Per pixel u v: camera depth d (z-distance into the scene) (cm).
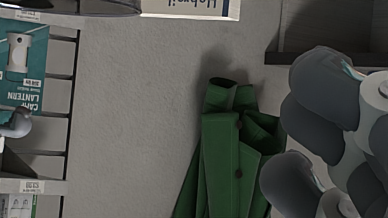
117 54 217.6
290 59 235.8
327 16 252.6
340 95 13.4
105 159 217.2
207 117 220.1
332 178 16.3
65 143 208.7
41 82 189.2
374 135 13.0
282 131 225.6
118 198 219.8
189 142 230.9
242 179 218.5
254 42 241.3
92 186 215.5
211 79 226.4
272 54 240.8
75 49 209.0
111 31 216.4
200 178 224.2
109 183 218.2
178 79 228.0
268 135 227.3
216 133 219.2
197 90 231.5
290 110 16.2
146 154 223.7
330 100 13.4
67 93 208.4
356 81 13.4
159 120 225.4
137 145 222.1
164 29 224.9
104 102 216.3
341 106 13.4
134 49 220.3
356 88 13.3
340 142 15.9
